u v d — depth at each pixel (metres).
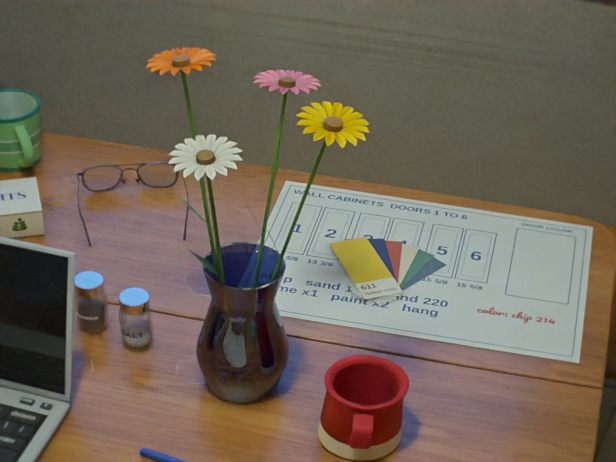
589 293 1.581
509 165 2.112
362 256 1.612
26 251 1.281
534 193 2.143
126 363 1.445
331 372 1.310
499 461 1.344
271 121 2.161
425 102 2.058
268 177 1.758
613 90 1.955
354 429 1.267
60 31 2.121
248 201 1.711
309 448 1.351
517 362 1.473
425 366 1.462
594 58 1.921
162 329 1.495
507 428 1.385
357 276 1.579
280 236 1.649
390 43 1.990
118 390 1.409
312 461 1.335
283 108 1.211
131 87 2.177
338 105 1.114
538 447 1.362
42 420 1.345
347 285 1.574
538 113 2.021
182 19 2.047
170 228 1.655
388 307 1.543
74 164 1.766
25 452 1.307
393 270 1.595
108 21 2.084
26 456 1.303
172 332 1.492
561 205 2.148
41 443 1.320
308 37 2.018
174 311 1.522
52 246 1.614
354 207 1.707
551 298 1.568
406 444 1.360
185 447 1.344
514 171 2.118
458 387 1.435
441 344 1.494
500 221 1.695
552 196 2.138
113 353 1.458
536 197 2.148
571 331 1.519
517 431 1.381
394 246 1.635
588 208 2.138
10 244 1.283
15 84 2.232
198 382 1.426
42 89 2.226
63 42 2.137
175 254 1.611
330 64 2.047
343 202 1.716
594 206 2.132
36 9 2.098
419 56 1.995
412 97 2.057
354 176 2.208
